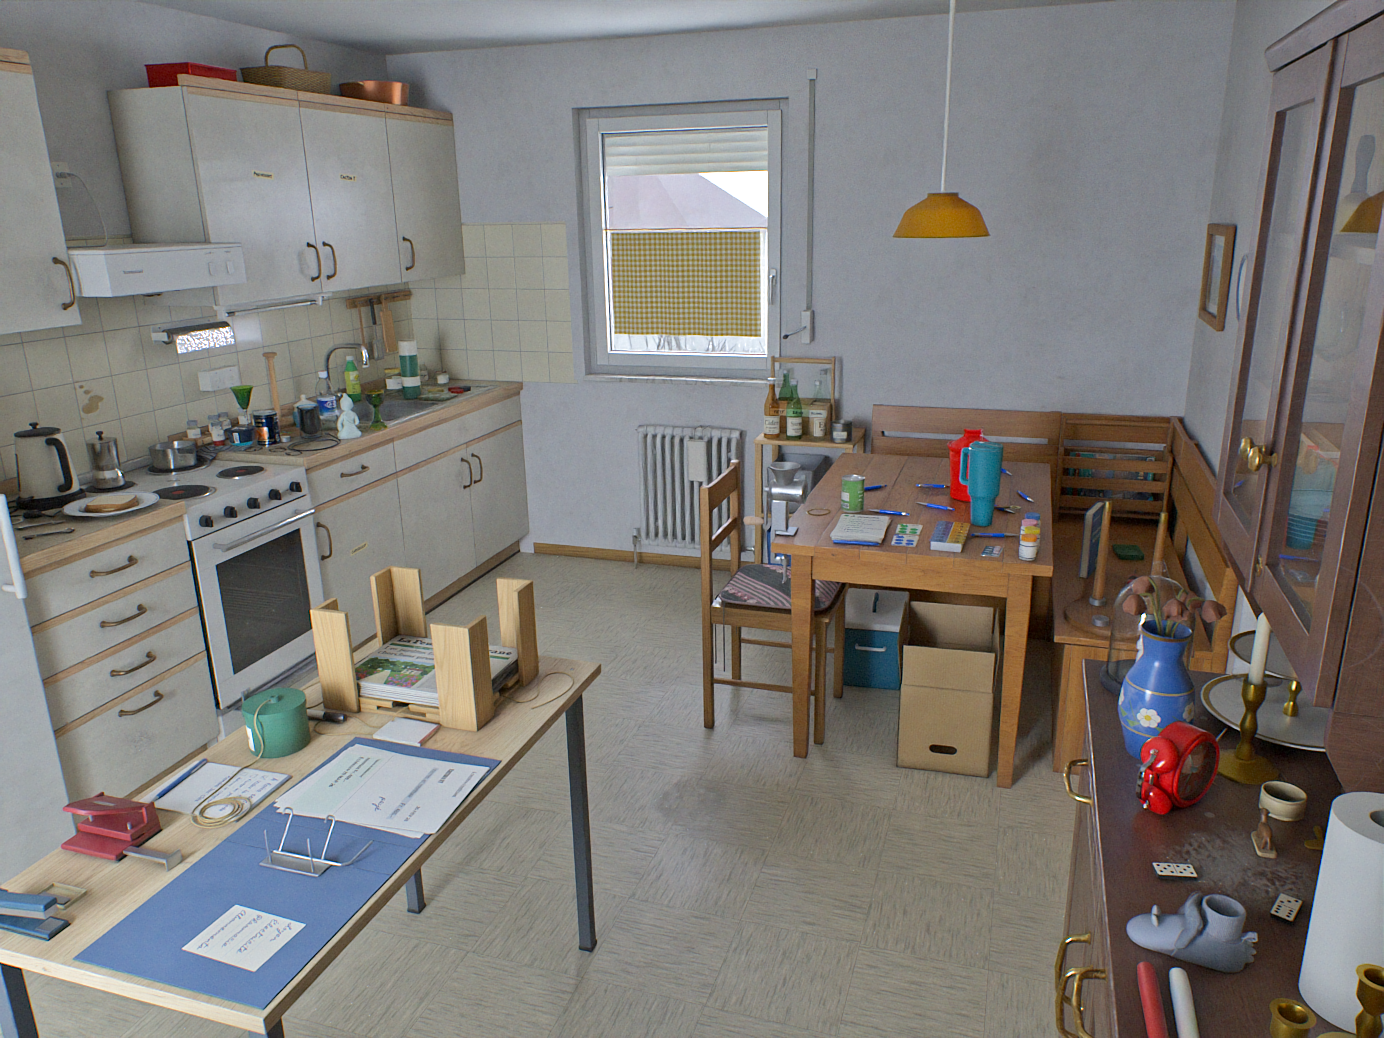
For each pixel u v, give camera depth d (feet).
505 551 17.087
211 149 11.223
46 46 10.473
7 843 8.487
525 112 15.332
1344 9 3.831
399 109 14.406
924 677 10.261
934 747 10.999
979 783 10.332
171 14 11.914
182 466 11.625
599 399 16.302
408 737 6.485
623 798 10.194
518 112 15.366
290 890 5.074
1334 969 3.518
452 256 15.985
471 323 16.624
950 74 10.124
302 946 4.686
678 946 8.146
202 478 11.306
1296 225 4.462
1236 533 5.184
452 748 6.393
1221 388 11.192
